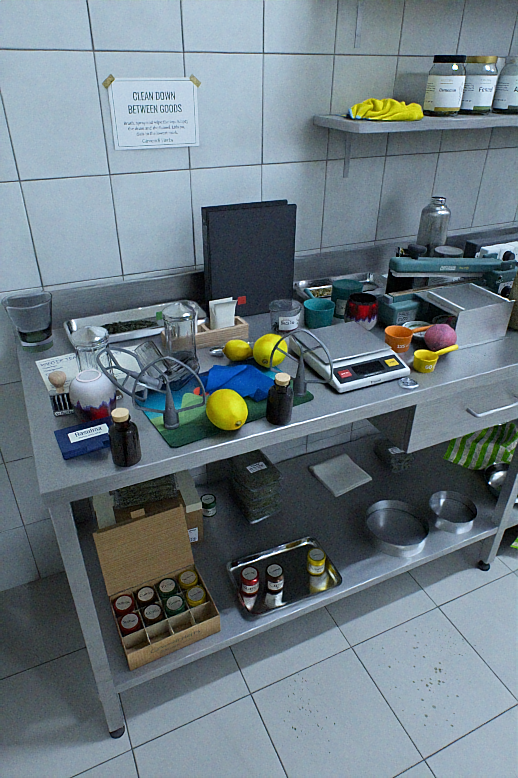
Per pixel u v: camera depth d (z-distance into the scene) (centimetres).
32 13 107.4
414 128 132.1
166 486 154.8
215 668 154.1
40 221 126.5
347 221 162.9
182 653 134.8
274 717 142.8
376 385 116.4
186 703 145.7
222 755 134.9
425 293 139.3
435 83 137.8
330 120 135.5
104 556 139.2
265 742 137.6
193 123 130.2
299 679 151.6
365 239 169.0
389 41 141.3
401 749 136.5
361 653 158.5
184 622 141.2
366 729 140.5
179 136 130.2
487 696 148.1
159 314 125.4
